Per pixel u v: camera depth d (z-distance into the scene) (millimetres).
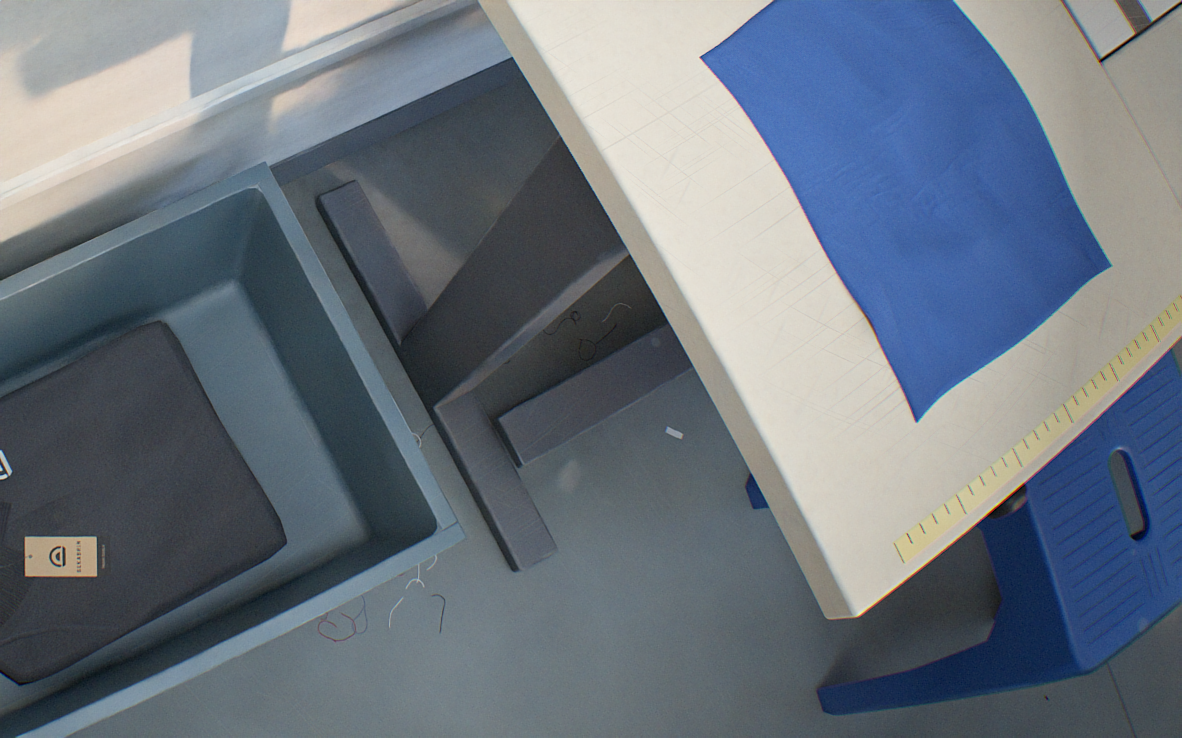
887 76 662
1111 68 682
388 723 1238
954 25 680
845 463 587
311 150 1363
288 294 1236
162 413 1258
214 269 1336
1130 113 673
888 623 1292
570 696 1255
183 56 991
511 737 1238
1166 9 703
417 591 1288
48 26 840
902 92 658
